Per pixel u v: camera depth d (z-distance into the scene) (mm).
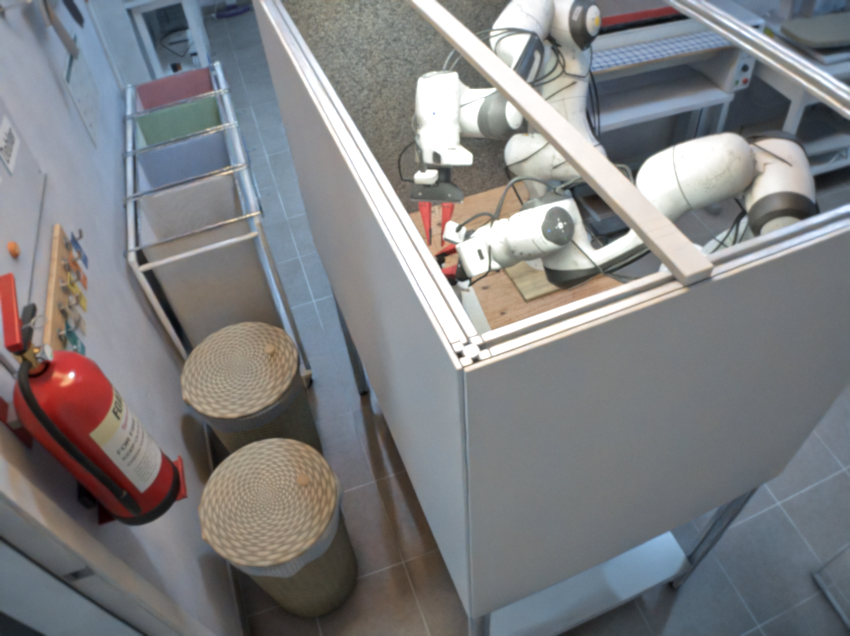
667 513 1174
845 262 720
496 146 1948
